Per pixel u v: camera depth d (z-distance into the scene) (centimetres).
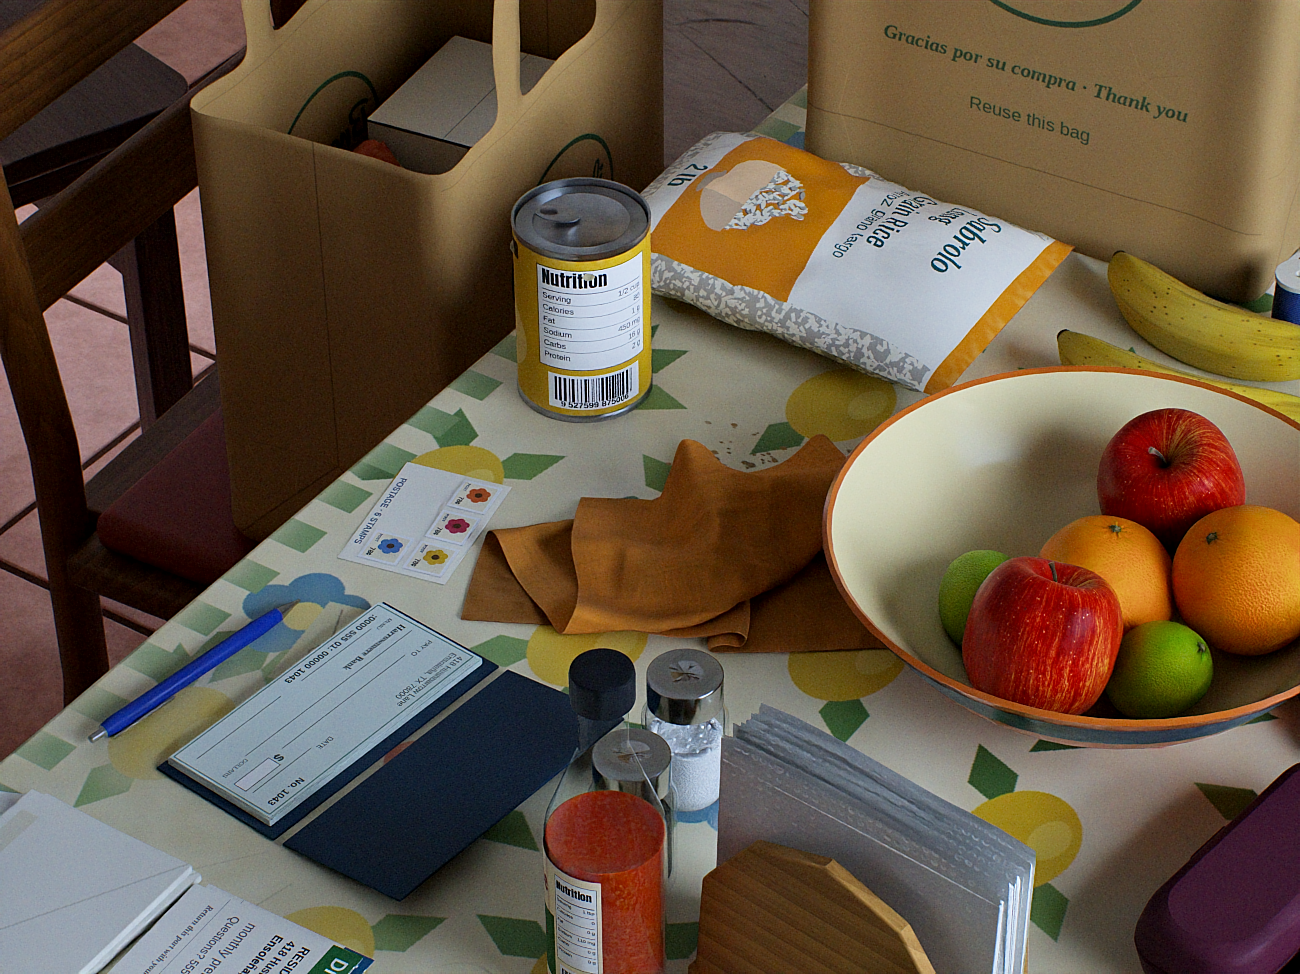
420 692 167.6
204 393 241.5
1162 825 160.9
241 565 176.6
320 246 205.2
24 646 286.4
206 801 162.5
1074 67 191.8
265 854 159.6
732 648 171.0
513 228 181.4
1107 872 158.4
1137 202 194.7
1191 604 163.9
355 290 206.1
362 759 164.5
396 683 168.1
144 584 224.8
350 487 181.8
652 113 223.2
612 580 174.0
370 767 164.4
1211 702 163.8
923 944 143.4
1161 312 189.3
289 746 164.5
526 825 161.1
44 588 292.7
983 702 156.4
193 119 204.1
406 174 198.4
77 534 228.8
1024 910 141.6
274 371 213.4
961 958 142.2
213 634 172.3
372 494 181.3
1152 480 167.0
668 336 192.6
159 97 270.4
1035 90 194.0
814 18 199.3
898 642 161.5
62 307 325.8
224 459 230.5
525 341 184.9
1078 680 158.5
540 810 161.9
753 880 145.8
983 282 190.0
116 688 169.0
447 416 186.7
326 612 173.6
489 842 160.2
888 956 142.1
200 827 161.1
